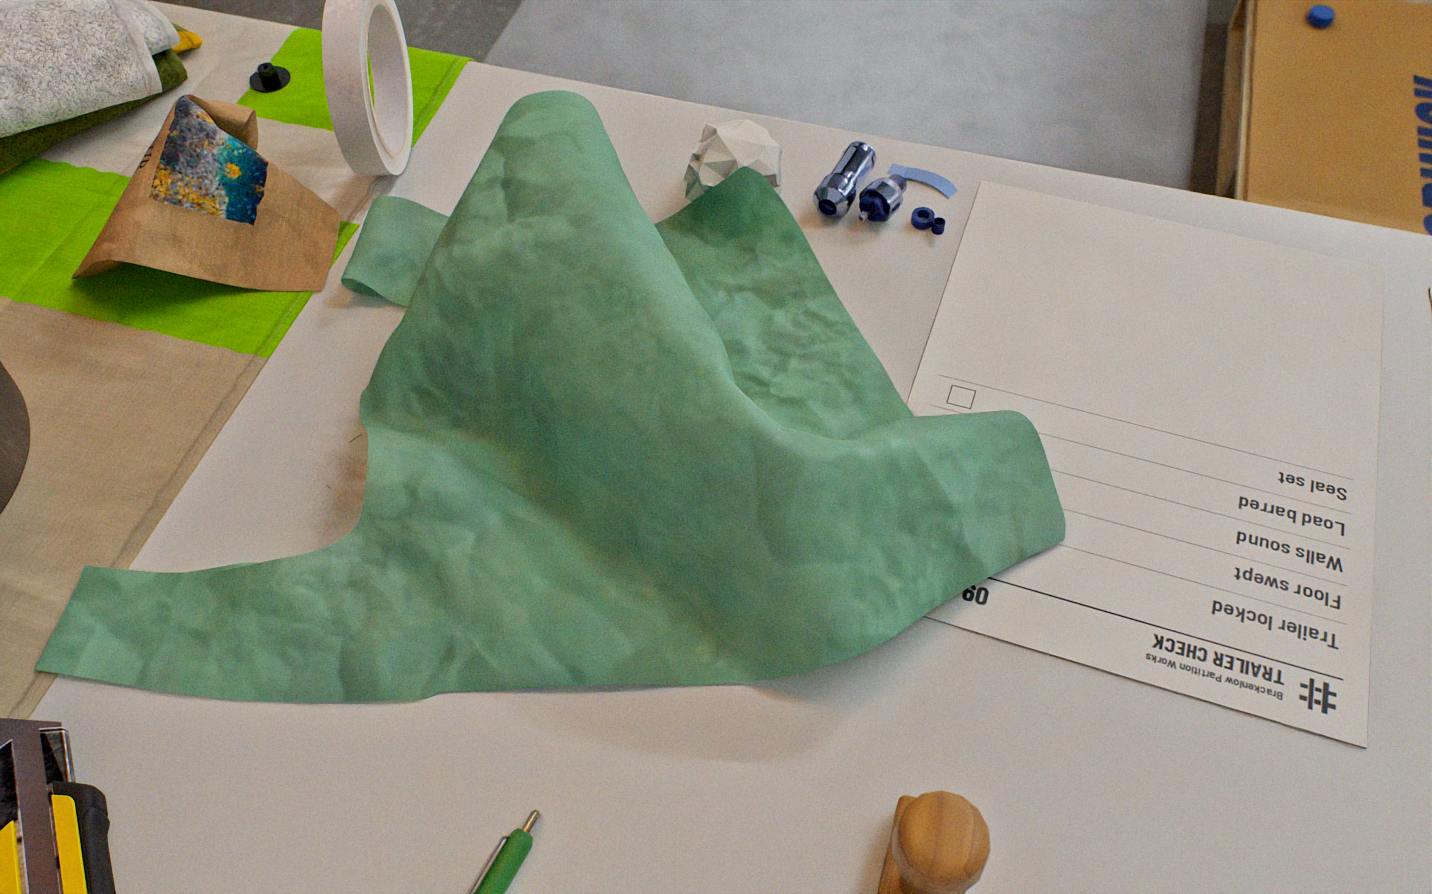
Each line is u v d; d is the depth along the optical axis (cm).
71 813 44.7
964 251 64.1
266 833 46.0
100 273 62.3
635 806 46.6
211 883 44.9
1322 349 60.0
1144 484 55.2
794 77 208.8
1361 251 64.2
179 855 45.6
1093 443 56.6
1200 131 200.7
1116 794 46.8
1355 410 57.7
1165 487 55.1
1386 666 49.9
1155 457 56.1
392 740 48.2
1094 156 196.3
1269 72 188.8
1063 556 53.0
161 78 70.9
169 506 54.8
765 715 48.7
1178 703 49.0
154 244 59.5
